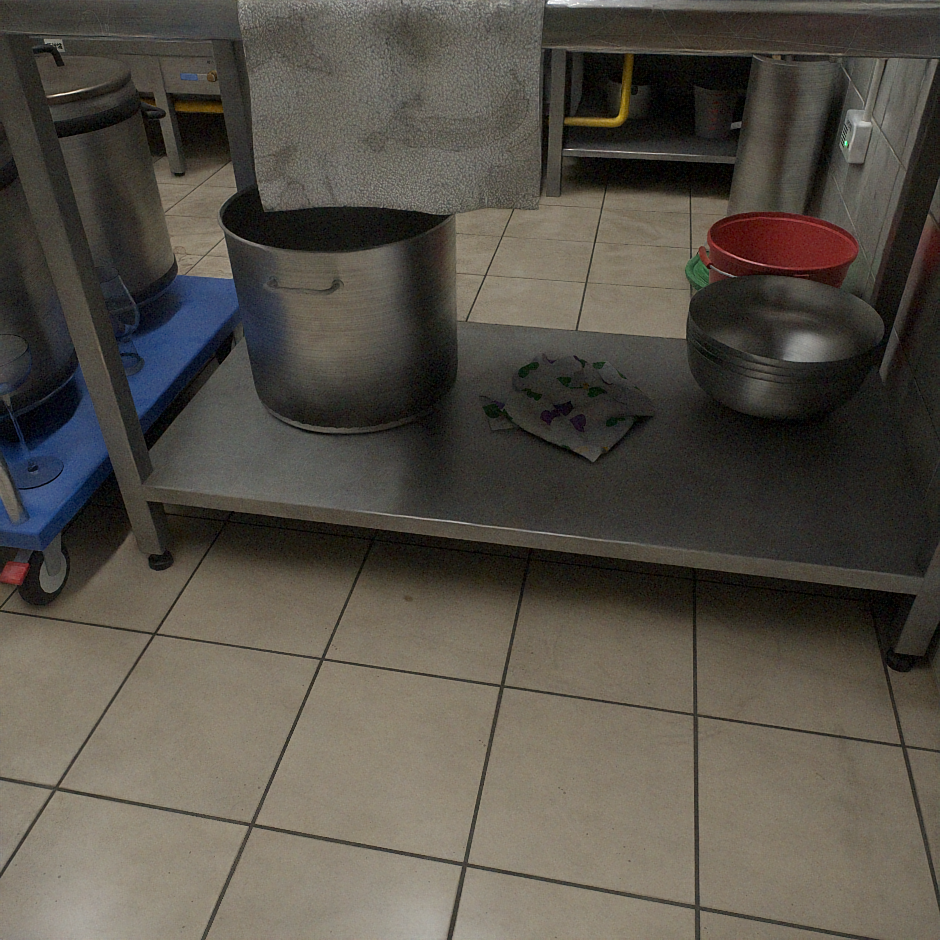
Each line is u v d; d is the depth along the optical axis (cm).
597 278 215.8
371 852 98.0
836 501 119.1
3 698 115.9
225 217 129.1
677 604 127.6
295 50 80.3
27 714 113.8
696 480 123.3
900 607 114.2
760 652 120.2
